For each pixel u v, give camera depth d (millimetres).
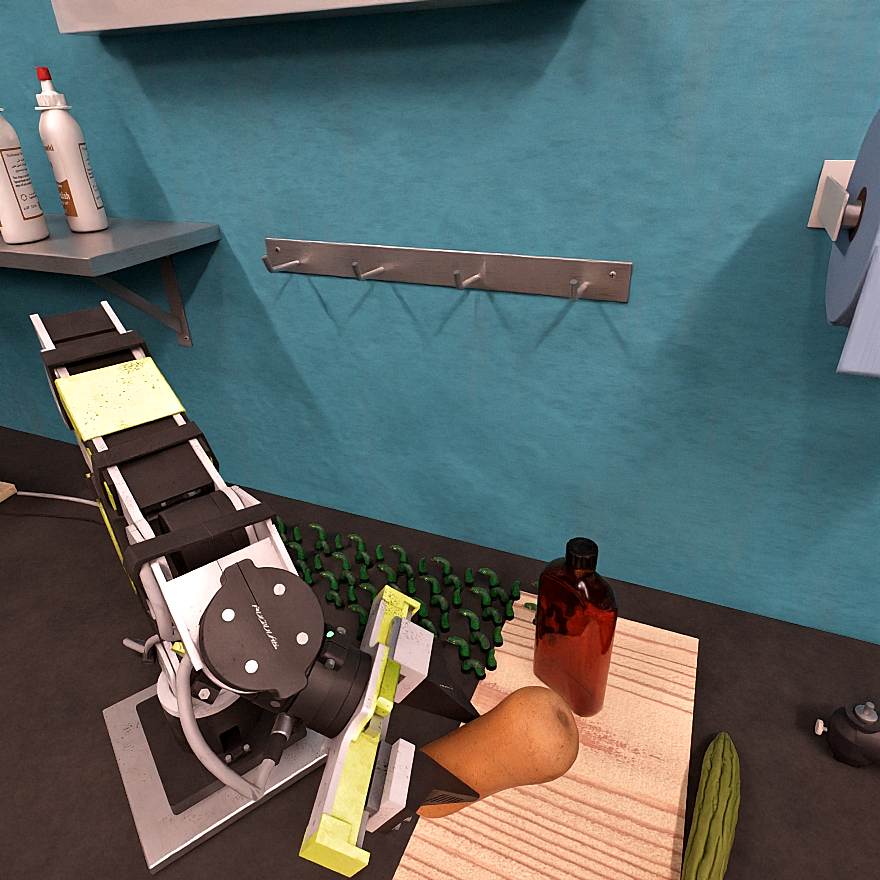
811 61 538
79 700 720
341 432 969
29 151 953
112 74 828
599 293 702
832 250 559
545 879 542
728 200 612
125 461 410
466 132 681
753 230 616
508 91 645
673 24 564
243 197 837
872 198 448
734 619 801
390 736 668
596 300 711
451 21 636
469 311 782
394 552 937
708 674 727
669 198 632
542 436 826
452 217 733
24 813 606
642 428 763
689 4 553
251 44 732
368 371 891
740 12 542
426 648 439
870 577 736
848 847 559
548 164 663
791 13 529
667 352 707
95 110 867
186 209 885
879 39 515
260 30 720
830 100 545
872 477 681
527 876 545
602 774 624
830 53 531
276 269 803
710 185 612
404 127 706
